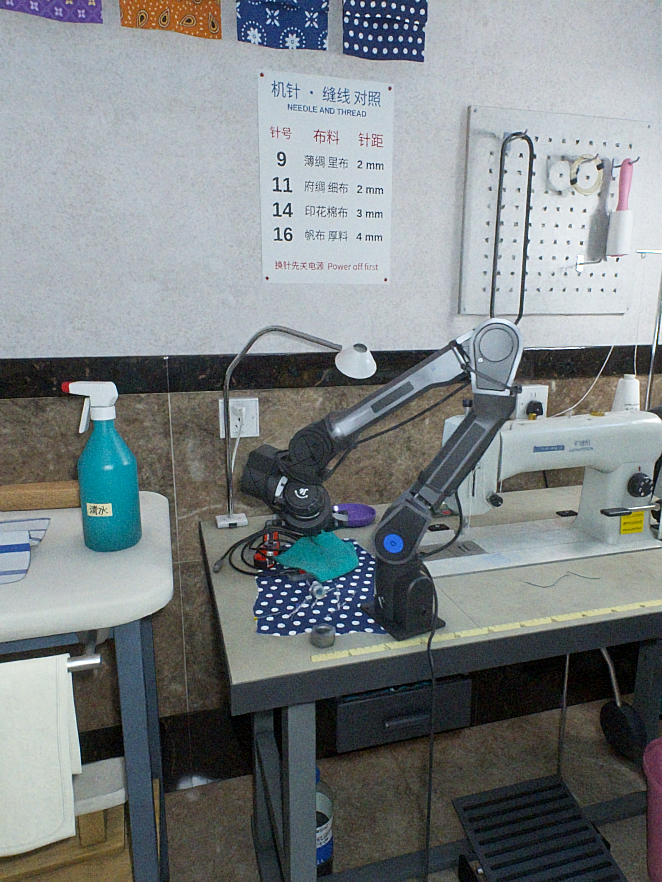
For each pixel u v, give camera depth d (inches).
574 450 40.85
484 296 56.72
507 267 56.73
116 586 28.89
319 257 52.15
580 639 32.36
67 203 45.96
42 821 27.24
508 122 53.67
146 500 41.64
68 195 45.86
